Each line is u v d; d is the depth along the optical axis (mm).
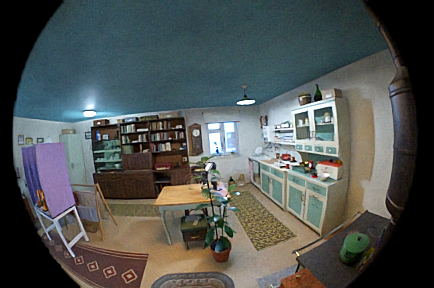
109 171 3309
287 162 2539
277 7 642
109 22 590
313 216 1601
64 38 484
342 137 1415
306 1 530
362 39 679
